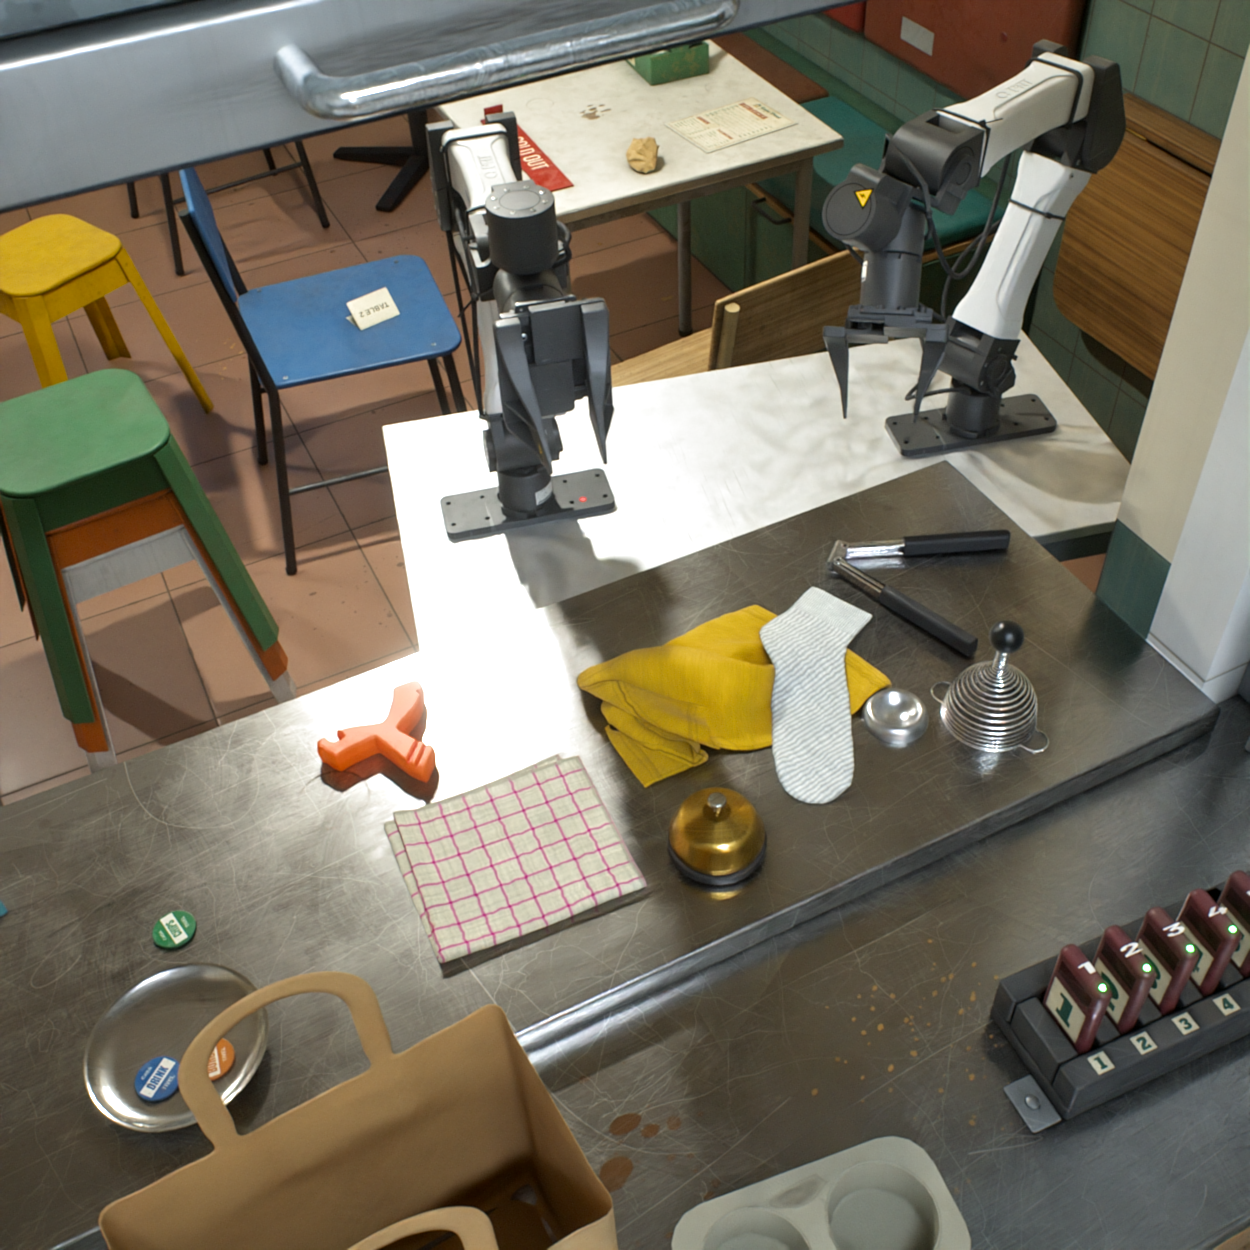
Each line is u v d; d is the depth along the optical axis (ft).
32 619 8.522
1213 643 4.068
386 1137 2.836
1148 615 4.298
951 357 5.138
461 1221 2.135
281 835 3.929
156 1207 2.551
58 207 13.398
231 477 10.199
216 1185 2.613
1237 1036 3.443
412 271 9.345
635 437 5.534
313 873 3.830
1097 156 4.743
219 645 8.930
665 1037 3.546
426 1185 3.062
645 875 3.775
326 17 1.594
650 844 3.848
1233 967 3.431
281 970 3.612
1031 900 3.790
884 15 10.356
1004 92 4.436
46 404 7.501
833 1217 3.188
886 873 3.796
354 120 1.690
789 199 9.832
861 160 10.106
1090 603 4.453
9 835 3.974
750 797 3.951
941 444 5.359
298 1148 2.684
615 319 11.506
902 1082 3.429
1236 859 3.856
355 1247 2.004
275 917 3.731
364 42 1.632
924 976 3.638
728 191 10.775
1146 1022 3.338
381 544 9.577
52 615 7.367
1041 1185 3.231
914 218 4.331
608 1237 2.488
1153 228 8.406
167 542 7.572
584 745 4.119
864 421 5.542
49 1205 3.192
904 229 4.324
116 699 8.625
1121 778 4.078
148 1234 2.600
